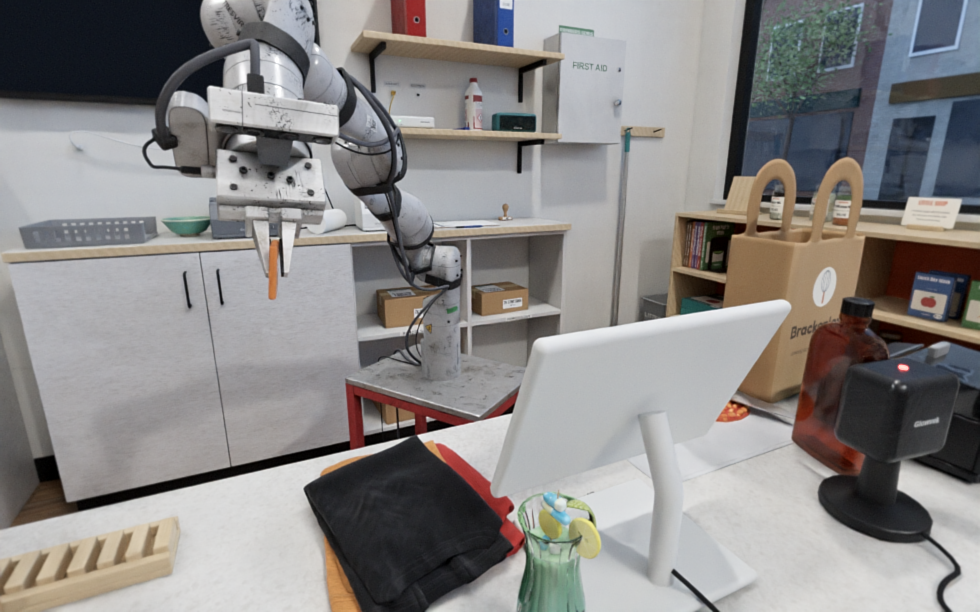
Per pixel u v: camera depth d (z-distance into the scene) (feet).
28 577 1.400
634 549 1.543
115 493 5.604
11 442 5.488
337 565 1.510
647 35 8.230
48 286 4.743
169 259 5.115
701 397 1.548
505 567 1.527
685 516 1.692
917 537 1.615
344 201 6.780
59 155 5.404
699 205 9.112
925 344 6.148
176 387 5.415
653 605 1.344
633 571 1.458
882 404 1.566
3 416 5.390
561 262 7.319
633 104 8.422
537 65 6.918
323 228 5.854
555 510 1.047
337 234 5.834
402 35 5.849
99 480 5.303
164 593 1.433
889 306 5.949
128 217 5.657
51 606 1.380
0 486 5.182
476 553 1.517
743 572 1.455
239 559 1.558
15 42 4.923
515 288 7.416
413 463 1.861
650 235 9.244
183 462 5.621
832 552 1.588
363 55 6.466
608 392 1.299
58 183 5.454
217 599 1.413
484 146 7.458
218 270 5.251
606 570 1.462
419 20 5.895
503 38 6.381
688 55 8.677
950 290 5.242
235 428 5.779
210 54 1.186
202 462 5.709
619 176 8.638
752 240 2.566
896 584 1.465
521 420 1.219
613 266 9.037
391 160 2.487
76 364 4.980
